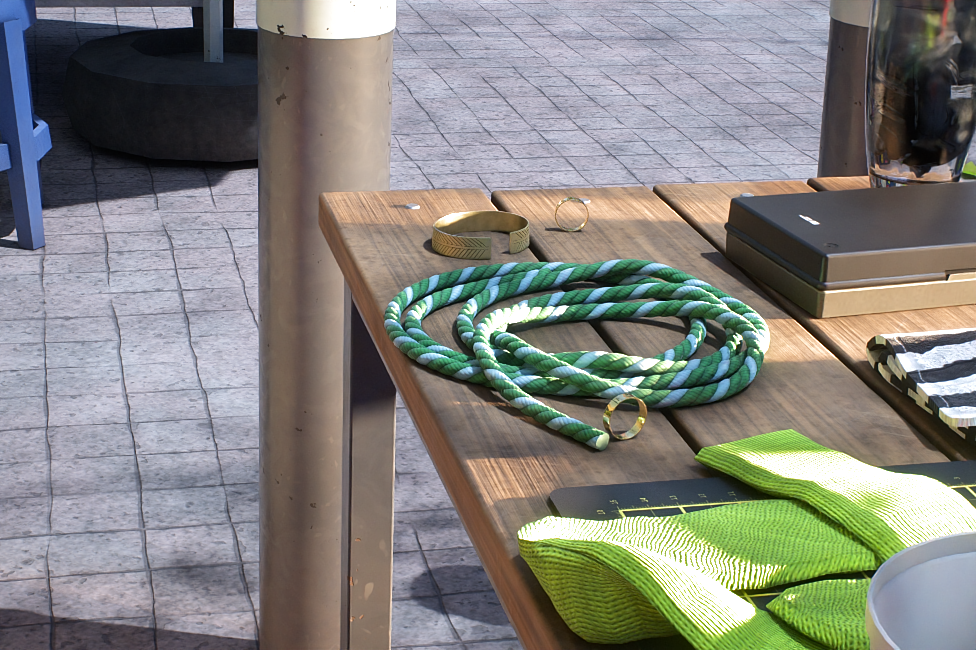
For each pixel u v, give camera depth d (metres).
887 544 0.699
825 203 1.055
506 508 0.750
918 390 0.851
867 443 0.825
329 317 1.663
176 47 3.947
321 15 1.560
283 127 1.607
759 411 0.855
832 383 0.891
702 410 0.854
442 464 0.825
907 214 1.040
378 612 1.221
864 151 1.747
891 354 0.884
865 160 1.749
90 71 3.634
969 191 1.090
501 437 0.817
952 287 0.999
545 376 0.870
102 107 3.619
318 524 1.739
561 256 1.061
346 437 1.184
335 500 1.732
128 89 3.583
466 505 0.779
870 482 0.742
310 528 1.740
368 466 1.182
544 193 1.181
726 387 0.862
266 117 1.620
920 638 0.585
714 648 0.614
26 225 3.102
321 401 1.693
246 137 3.591
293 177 1.618
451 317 0.959
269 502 1.754
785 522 0.722
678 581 0.629
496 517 0.742
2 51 3.012
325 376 1.684
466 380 0.876
